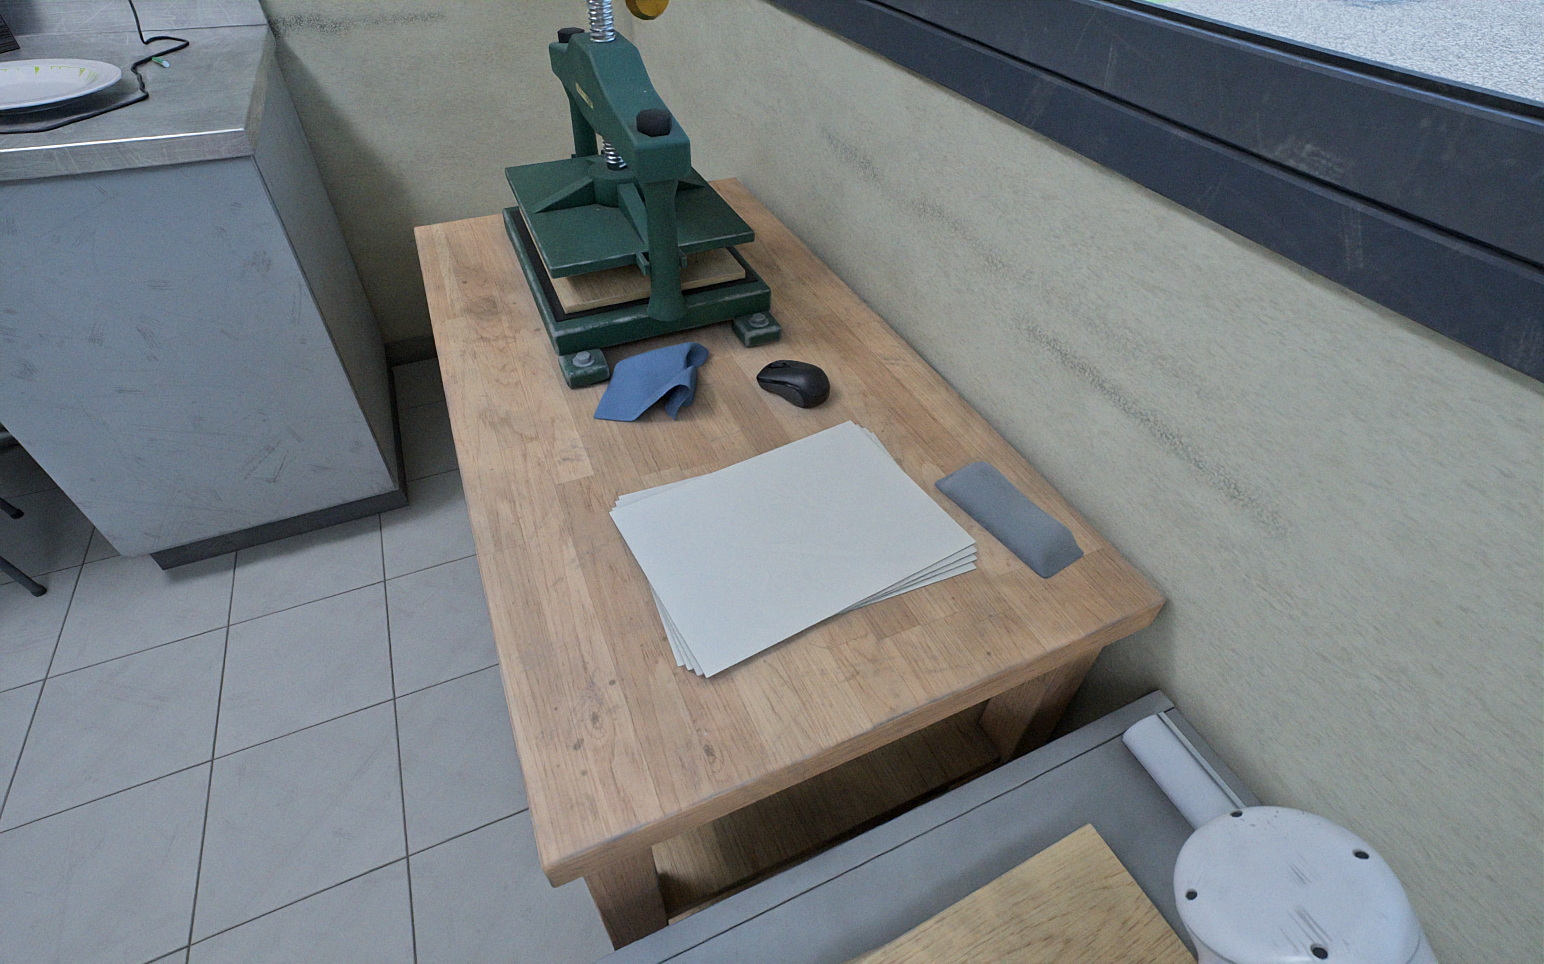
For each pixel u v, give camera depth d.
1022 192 0.756
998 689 0.661
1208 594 0.670
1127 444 0.714
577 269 0.895
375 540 1.663
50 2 1.399
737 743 0.586
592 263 0.899
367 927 1.098
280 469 1.472
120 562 1.597
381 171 1.825
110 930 1.091
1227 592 0.651
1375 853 0.355
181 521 1.454
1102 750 0.691
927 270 0.949
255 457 1.434
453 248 1.194
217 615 1.502
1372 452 0.510
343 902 1.122
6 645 1.440
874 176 1.005
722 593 0.687
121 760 1.277
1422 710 0.525
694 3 1.431
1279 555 0.595
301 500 1.536
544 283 0.993
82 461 1.305
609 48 0.872
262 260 1.222
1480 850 0.515
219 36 1.462
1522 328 0.410
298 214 1.358
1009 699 0.861
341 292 1.592
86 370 1.217
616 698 0.612
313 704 1.362
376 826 1.206
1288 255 0.513
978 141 0.797
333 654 1.442
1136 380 0.684
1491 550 0.462
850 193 1.075
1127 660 0.791
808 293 1.109
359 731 1.326
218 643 1.453
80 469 1.313
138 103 1.152
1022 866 0.580
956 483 0.786
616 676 0.627
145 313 1.200
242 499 1.479
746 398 0.916
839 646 0.655
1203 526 0.656
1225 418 0.609
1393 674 0.537
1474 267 0.422
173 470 1.383
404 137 1.799
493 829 1.207
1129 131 0.604
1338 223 0.479
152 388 1.276
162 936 1.086
